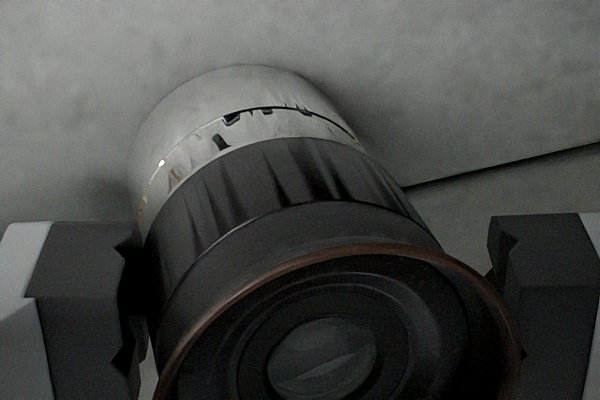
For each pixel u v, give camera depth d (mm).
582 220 112
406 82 139
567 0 139
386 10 133
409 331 103
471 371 106
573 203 158
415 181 148
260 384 102
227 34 129
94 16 124
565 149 154
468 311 102
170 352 96
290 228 95
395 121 142
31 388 104
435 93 141
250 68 130
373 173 109
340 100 138
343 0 131
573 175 155
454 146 147
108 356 105
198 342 95
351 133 126
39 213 135
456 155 147
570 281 102
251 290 87
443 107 143
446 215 152
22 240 110
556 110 148
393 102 140
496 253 114
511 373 100
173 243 104
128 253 111
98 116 130
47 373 106
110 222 114
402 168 146
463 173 151
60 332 104
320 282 97
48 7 122
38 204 134
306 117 120
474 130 146
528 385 108
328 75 136
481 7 137
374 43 135
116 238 111
